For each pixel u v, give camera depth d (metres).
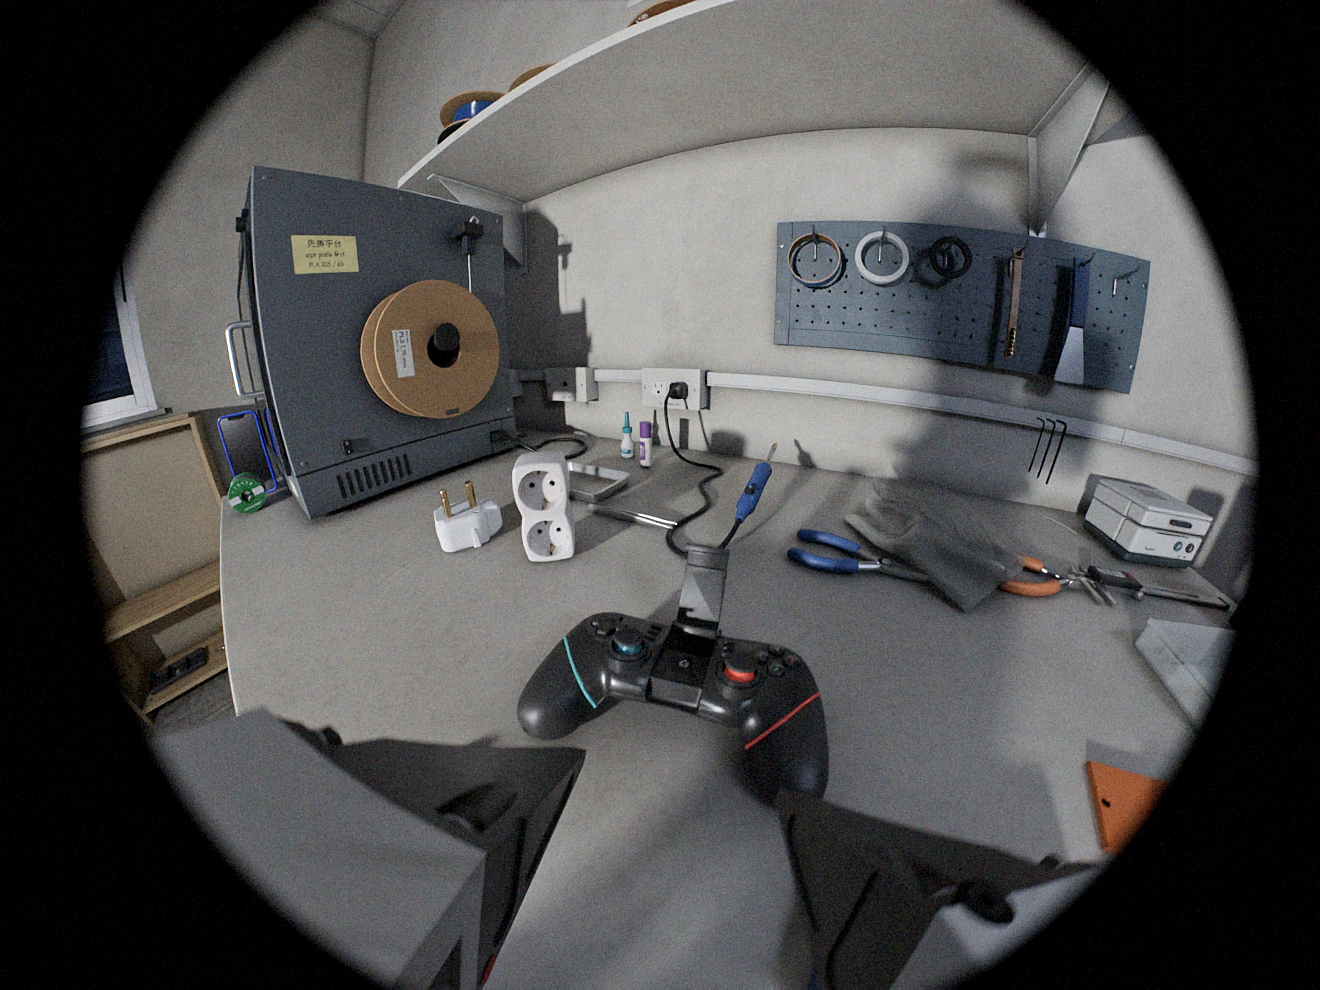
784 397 0.572
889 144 0.356
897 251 0.402
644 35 0.232
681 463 0.600
